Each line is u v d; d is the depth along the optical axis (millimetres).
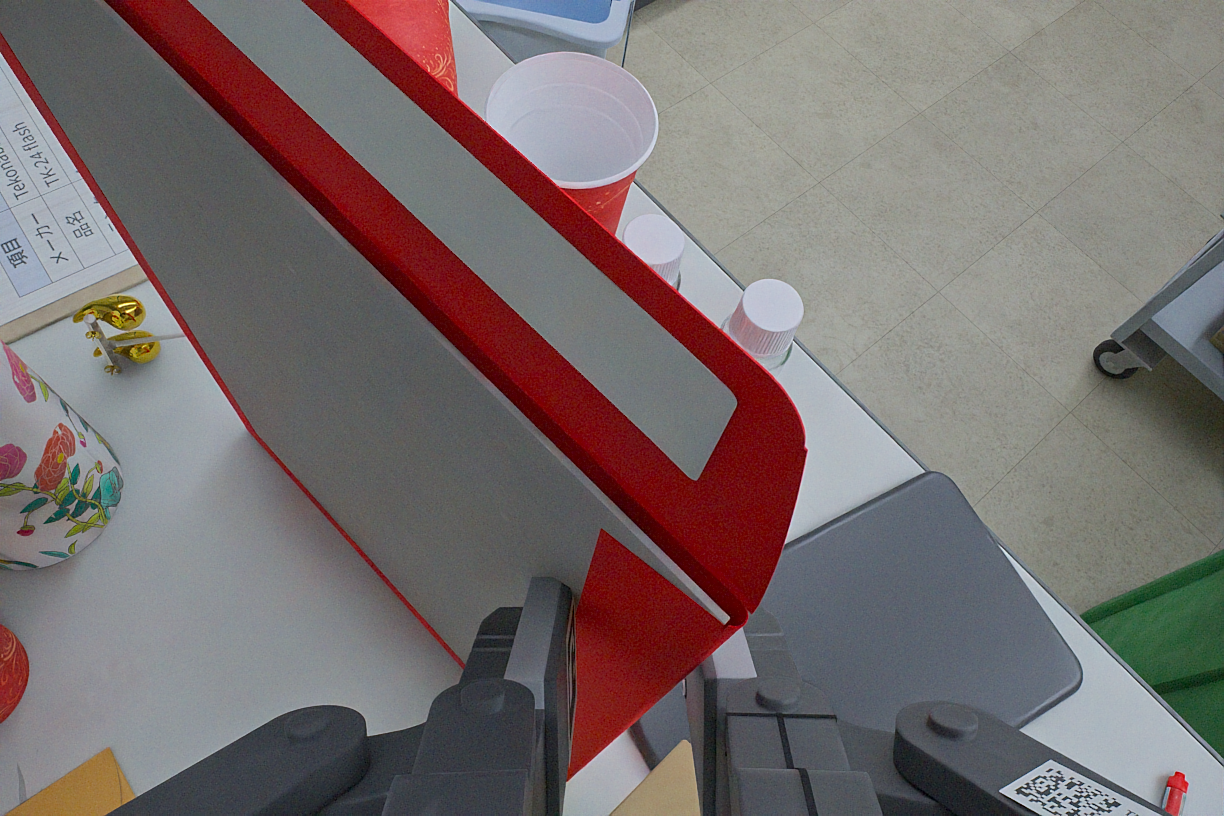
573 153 468
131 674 381
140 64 127
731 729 97
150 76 127
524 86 423
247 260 161
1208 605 965
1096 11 1978
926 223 1653
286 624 398
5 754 363
